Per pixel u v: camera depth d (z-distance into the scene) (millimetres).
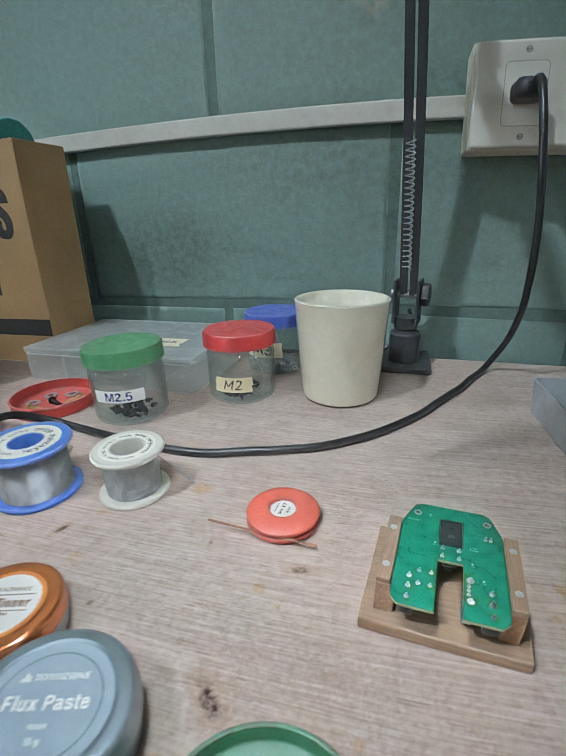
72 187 520
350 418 328
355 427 313
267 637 156
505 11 346
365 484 246
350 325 311
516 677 138
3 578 164
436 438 294
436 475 253
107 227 526
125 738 110
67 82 470
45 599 155
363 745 121
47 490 232
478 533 175
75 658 128
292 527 201
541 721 124
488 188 402
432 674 140
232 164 458
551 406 286
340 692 136
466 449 279
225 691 137
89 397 361
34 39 460
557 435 277
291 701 134
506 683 136
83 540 207
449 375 408
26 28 458
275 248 481
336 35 386
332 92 406
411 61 309
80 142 483
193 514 225
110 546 203
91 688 119
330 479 252
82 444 299
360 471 259
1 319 474
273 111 418
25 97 490
